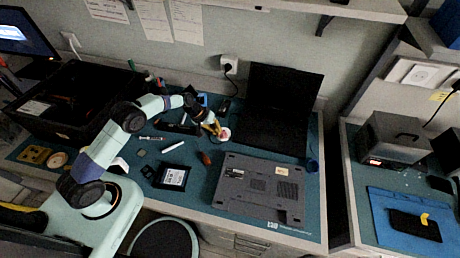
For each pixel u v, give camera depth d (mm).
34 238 399
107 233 553
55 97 881
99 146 502
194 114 727
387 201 760
